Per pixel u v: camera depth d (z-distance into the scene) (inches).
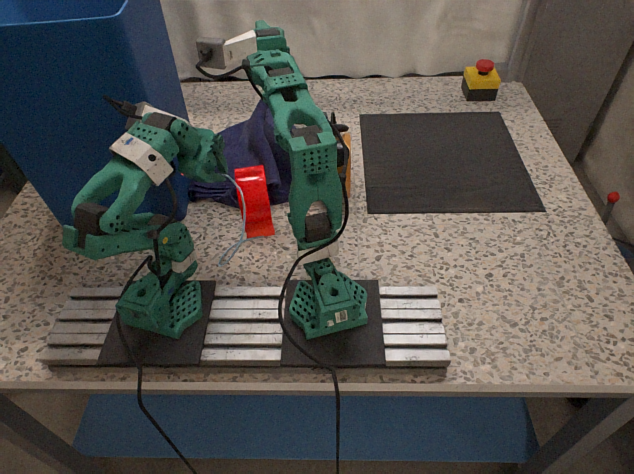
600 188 74.32
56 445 36.64
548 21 61.44
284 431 41.49
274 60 23.76
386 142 37.92
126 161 19.70
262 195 29.39
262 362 23.24
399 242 30.33
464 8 41.14
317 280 23.26
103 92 24.38
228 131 37.40
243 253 30.19
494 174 34.59
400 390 24.26
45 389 26.23
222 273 29.09
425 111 41.07
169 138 19.89
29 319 27.23
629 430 49.06
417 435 40.80
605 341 24.81
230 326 24.52
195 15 41.94
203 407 43.31
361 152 37.26
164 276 23.65
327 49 44.27
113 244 18.71
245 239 30.87
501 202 32.46
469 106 41.35
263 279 28.63
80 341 24.24
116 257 30.38
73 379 24.46
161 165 19.64
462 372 23.90
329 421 41.95
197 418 42.61
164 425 42.28
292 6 41.23
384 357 22.68
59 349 24.01
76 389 26.13
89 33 22.00
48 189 29.13
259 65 23.62
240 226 31.93
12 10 28.92
